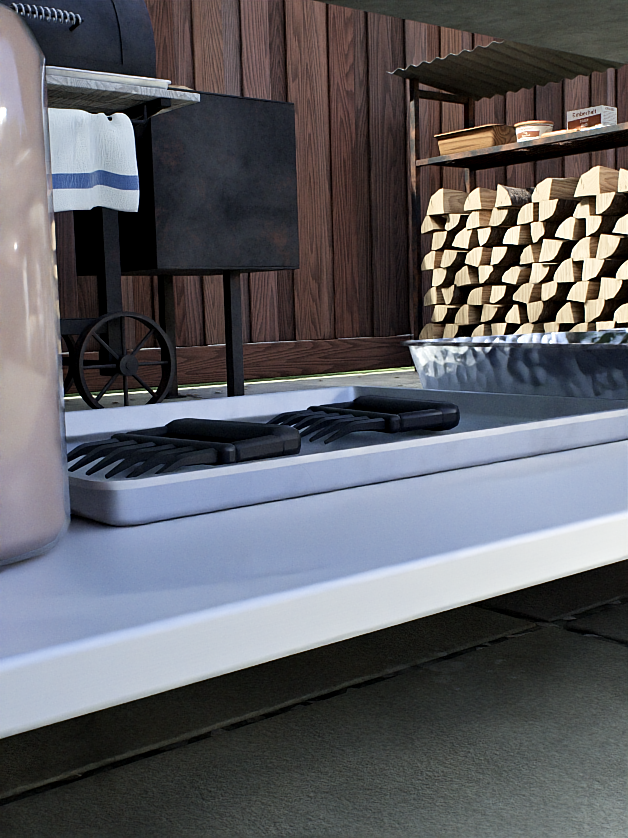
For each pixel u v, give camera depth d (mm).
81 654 331
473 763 686
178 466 614
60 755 717
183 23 4175
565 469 638
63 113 2468
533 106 5513
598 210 3847
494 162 4669
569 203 4036
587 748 704
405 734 735
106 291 2959
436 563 429
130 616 356
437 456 627
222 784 666
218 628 363
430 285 5103
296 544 456
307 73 4555
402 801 636
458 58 4307
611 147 4206
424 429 824
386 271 4917
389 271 4929
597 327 3891
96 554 448
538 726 742
